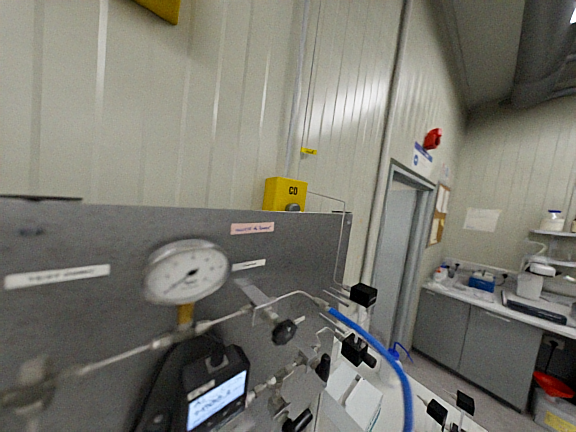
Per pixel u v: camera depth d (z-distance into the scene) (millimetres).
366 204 674
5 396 90
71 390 130
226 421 166
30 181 187
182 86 260
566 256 1351
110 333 140
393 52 650
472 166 1782
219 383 156
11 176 179
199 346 187
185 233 164
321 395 378
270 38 337
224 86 296
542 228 1354
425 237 1358
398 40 662
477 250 1719
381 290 1551
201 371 156
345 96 506
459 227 1830
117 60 215
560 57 1026
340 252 342
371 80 581
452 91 1287
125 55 219
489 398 1195
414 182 1090
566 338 1235
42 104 185
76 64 196
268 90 349
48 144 191
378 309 1561
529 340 1065
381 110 651
